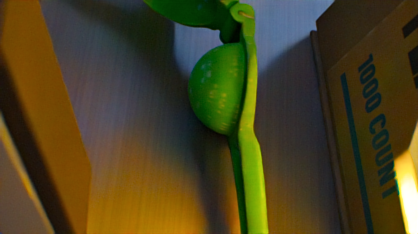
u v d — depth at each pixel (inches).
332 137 18.27
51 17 16.13
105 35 16.60
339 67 18.22
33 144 2.23
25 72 2.11
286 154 17.49
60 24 16.15
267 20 19.39
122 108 15.88
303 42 19.66
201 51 17.76
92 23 16.59
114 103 15.85
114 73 16.22
